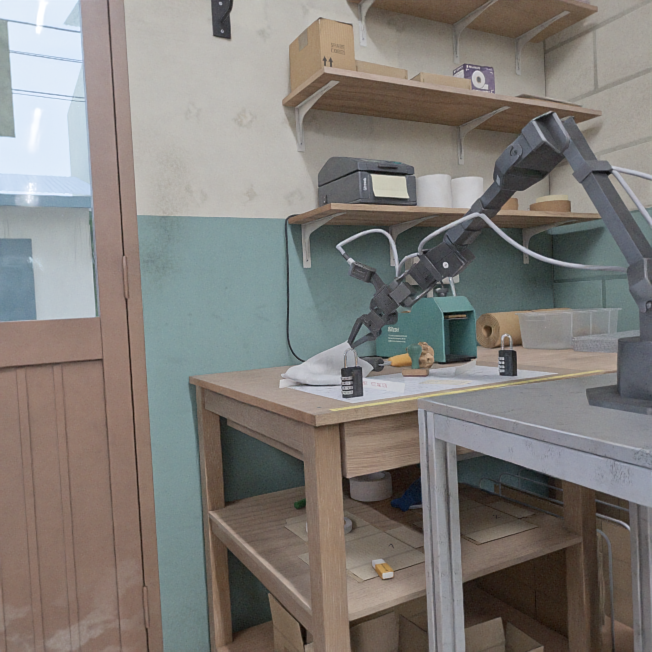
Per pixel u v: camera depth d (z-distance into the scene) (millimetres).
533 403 811
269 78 1595
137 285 1436
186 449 1493
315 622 946
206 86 1514
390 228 1775
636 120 1797
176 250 1480
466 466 1922
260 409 1123
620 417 694
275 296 1606
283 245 1616
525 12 1828
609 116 1875
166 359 1469
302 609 1007
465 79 1670
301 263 1642
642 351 746
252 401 1102
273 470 1605
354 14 1719
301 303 1642
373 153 1751
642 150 1784
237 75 1553
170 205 1472
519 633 1271
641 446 563
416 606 1428
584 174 837
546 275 2090
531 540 1186
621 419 683
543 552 1145
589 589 1204
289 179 1624
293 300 1631
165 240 1467
